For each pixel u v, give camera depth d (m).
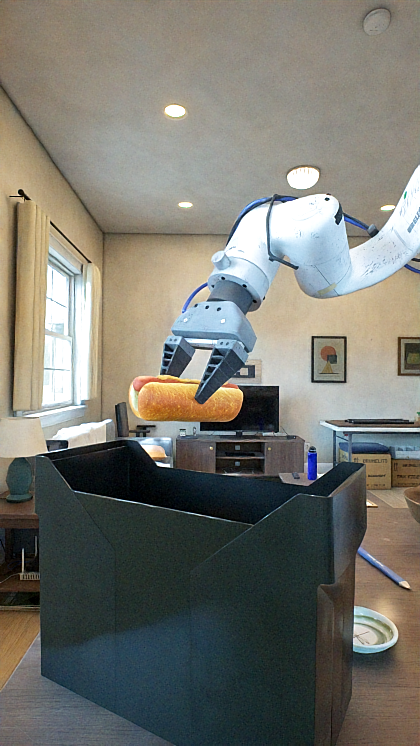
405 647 0.555
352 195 4.298
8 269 2.850
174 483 0.593
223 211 4.736
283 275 5.494
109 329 5.454
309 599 0.339
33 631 2.113
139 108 2.945
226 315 0.493
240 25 2.248
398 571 0.777
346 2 2.106
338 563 0.343
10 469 2.389
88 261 4.451
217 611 0.380
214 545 0.382
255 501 0.532
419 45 2.371
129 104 2.903
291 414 5.477
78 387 4.525
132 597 0.429
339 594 0.406
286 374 5.481
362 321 5.503
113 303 5.458
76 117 3.052
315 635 0.336
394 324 5.509
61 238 3.890
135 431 4.820
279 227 0.514
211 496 0.563
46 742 0.406
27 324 2.867
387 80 2.649
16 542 2.691
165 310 5.467
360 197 4.344
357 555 0.847
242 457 5.002
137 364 5.454
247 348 0.491
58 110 2.974
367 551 0.867
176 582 0.402
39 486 0.497
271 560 0.354
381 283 5.512
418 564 0.807
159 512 0.412
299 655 0.343
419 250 0.520
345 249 0.528
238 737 0.370
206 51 2.428
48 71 2.597
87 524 0.459
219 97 2.823
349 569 0.444
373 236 0.586
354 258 0.579
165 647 0.409
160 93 2.788
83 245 4.591
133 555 0.428
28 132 3.150
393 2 2.103
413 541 0.923
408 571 0.777
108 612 0.445
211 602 0.383
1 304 2.756
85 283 4.471
